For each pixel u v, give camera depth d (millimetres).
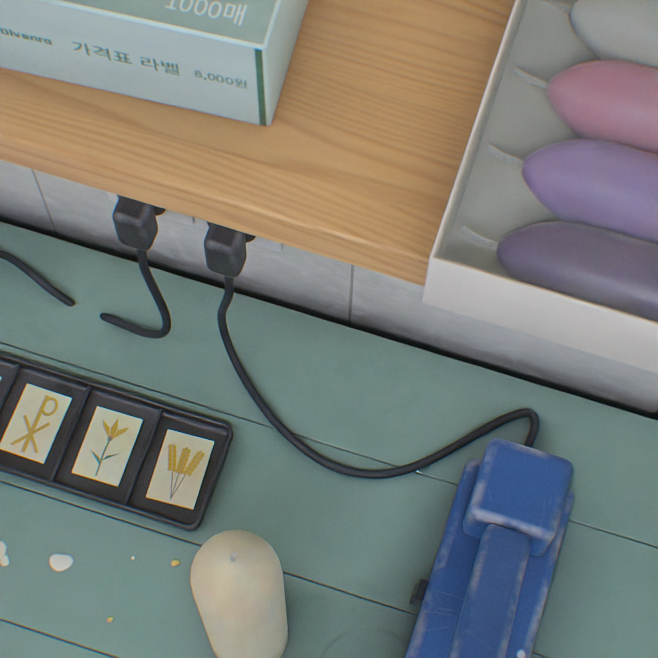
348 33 611
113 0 548
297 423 1138
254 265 1159
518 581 953
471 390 1150
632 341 540
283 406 1143
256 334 1164
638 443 1136
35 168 611
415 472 1126
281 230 590
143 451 1119
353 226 579
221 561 856
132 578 1093
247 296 1177
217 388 1148
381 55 608
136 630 1079
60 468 1119
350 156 591
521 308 544
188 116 596
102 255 1187
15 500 1113
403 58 607
